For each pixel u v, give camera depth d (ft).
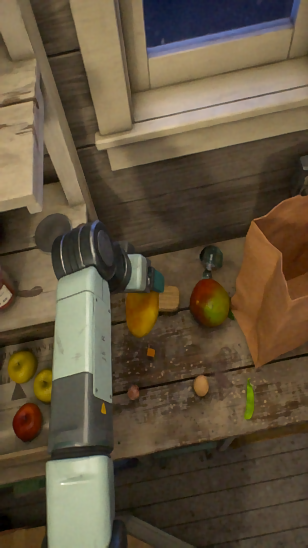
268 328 2.525
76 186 2.349
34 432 2.810
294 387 2.942
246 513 5.142
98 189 2.862
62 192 2.539
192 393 2.999
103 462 1.213
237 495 5.239
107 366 1.439
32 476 2.873
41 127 1.703
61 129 2.004
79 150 2.533
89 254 1.513
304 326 2.553
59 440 1.240
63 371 1.356
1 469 2.876
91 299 1.441
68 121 2.336
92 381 1.316
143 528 4.744
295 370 2.993
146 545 3.167
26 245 2.395
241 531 5.065
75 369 1.337
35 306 2.216
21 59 1.665
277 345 2.720
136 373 3.106
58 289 1.515
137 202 3.058
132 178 2.826
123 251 1.851
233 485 5.293
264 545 4.979
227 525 5.108
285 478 5.265
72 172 2.250
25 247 2.391
